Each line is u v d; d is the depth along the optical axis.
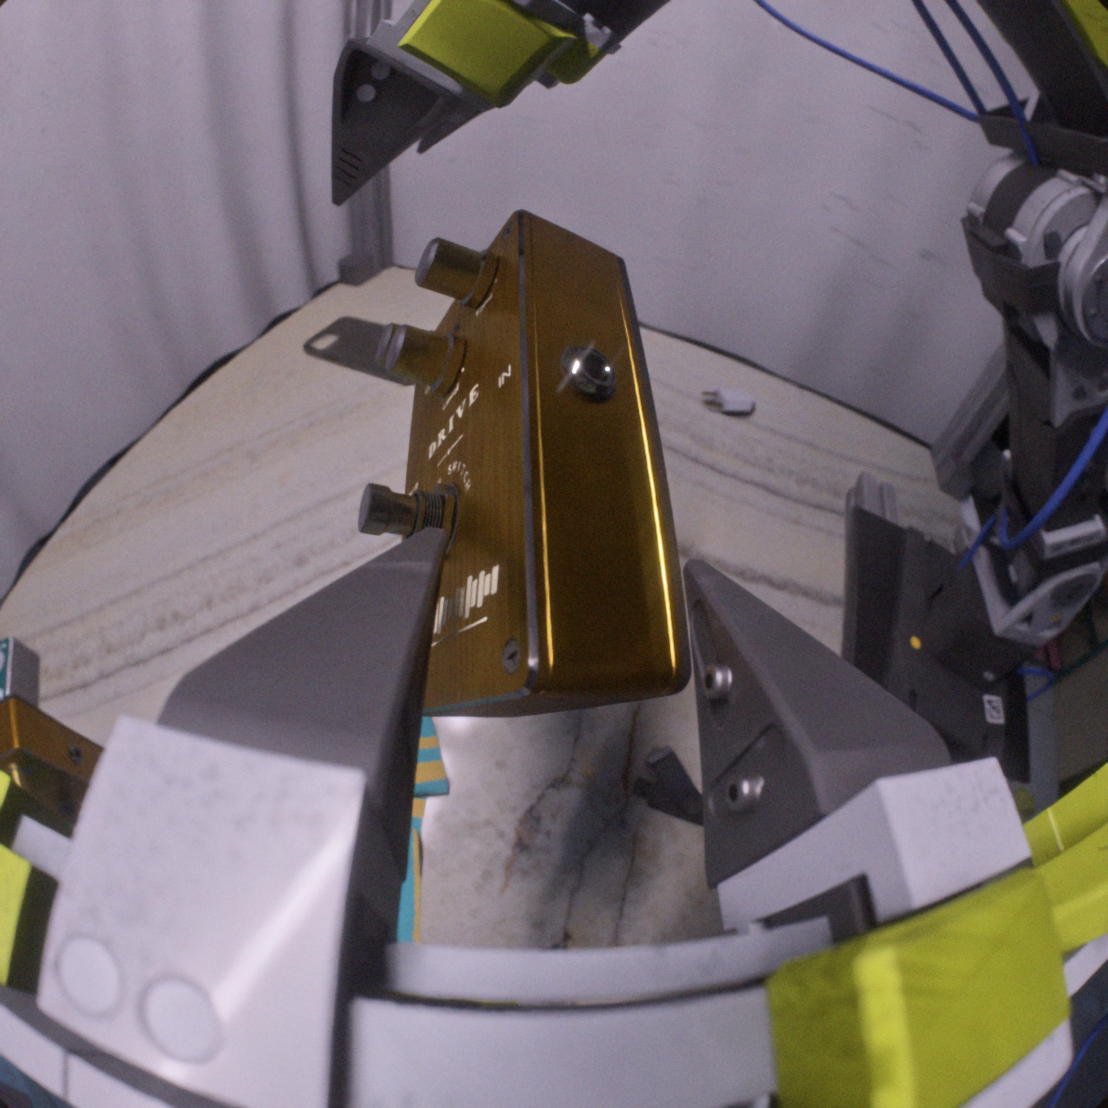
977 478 1.102
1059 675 1.312
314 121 0.433
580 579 0.083
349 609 0.066
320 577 0.359
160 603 0.326
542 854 0.268
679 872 0.266
